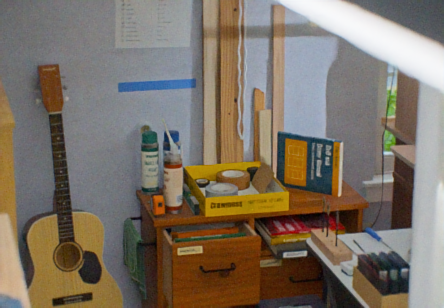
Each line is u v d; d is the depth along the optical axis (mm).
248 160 4369
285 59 4290
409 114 4209
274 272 4053
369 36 645
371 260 3274
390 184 4526
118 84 4147
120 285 4378
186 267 3791
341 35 4321
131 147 4230
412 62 597
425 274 2243
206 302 3847
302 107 4364
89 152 4193
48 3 3997
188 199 4004
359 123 4447
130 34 4105
